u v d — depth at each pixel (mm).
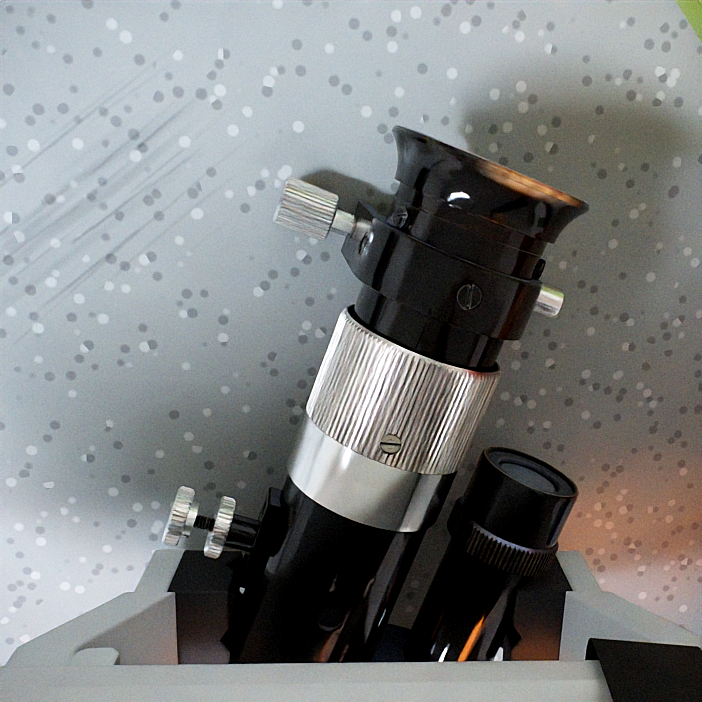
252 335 142
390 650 144
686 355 156
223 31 126
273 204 135
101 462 144
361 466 118
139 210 132
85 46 123
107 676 94
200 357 141
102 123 127
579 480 161
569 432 158
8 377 137
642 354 155
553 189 108
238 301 139
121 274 135
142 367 140
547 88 136
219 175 132
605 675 96
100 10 122
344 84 131
